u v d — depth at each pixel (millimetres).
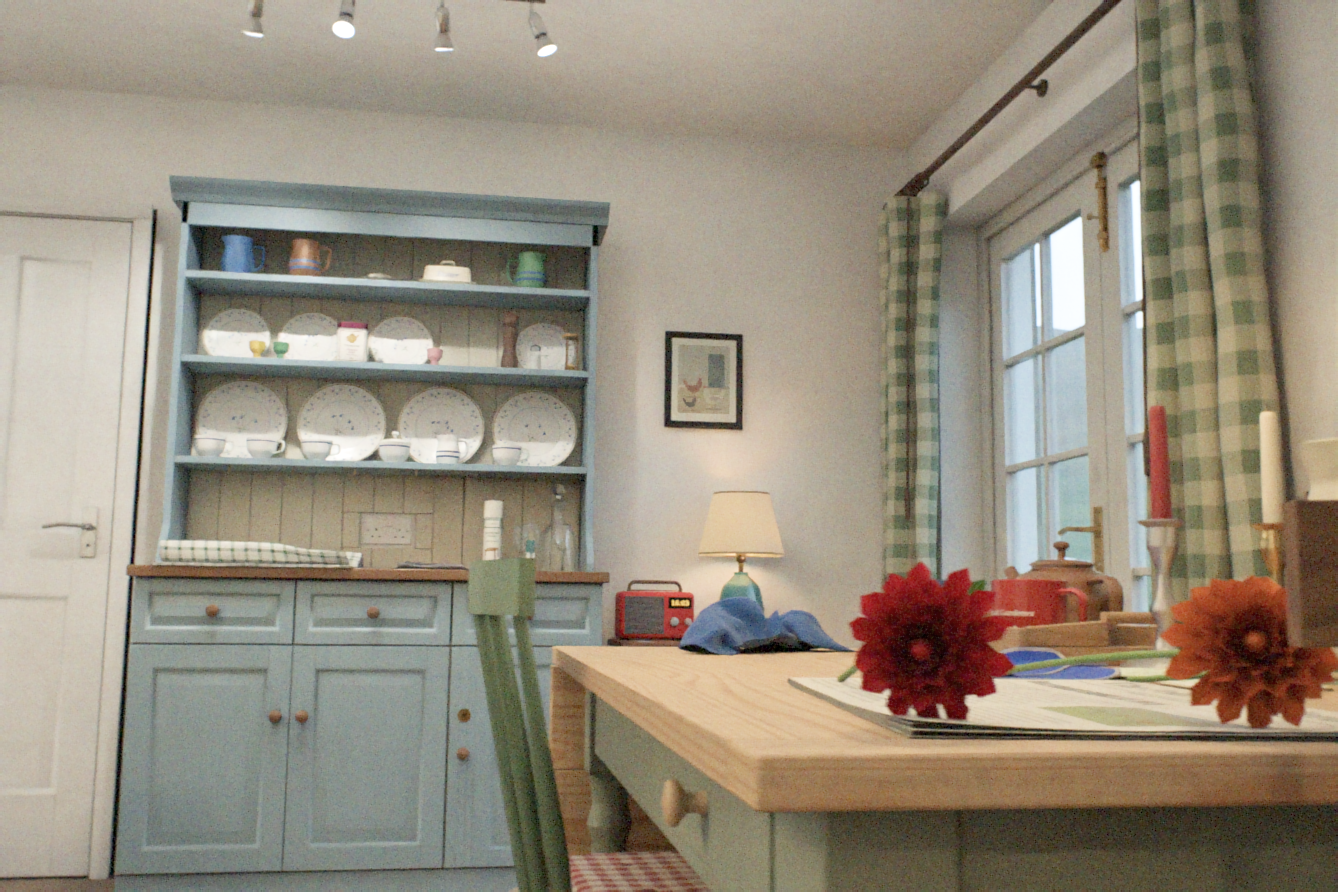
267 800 3293
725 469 4067
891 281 3937
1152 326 2397
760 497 3820
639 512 4005
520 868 1413
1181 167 2354
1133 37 2836
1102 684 968
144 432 3796
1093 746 580
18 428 3706
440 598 3427
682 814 887
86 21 3422
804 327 4169
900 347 3902
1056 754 555
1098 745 585
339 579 3411
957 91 3816
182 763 3272
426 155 4038
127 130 3898
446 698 3397
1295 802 570
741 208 4185
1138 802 558
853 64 3634
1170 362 2369
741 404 4081
